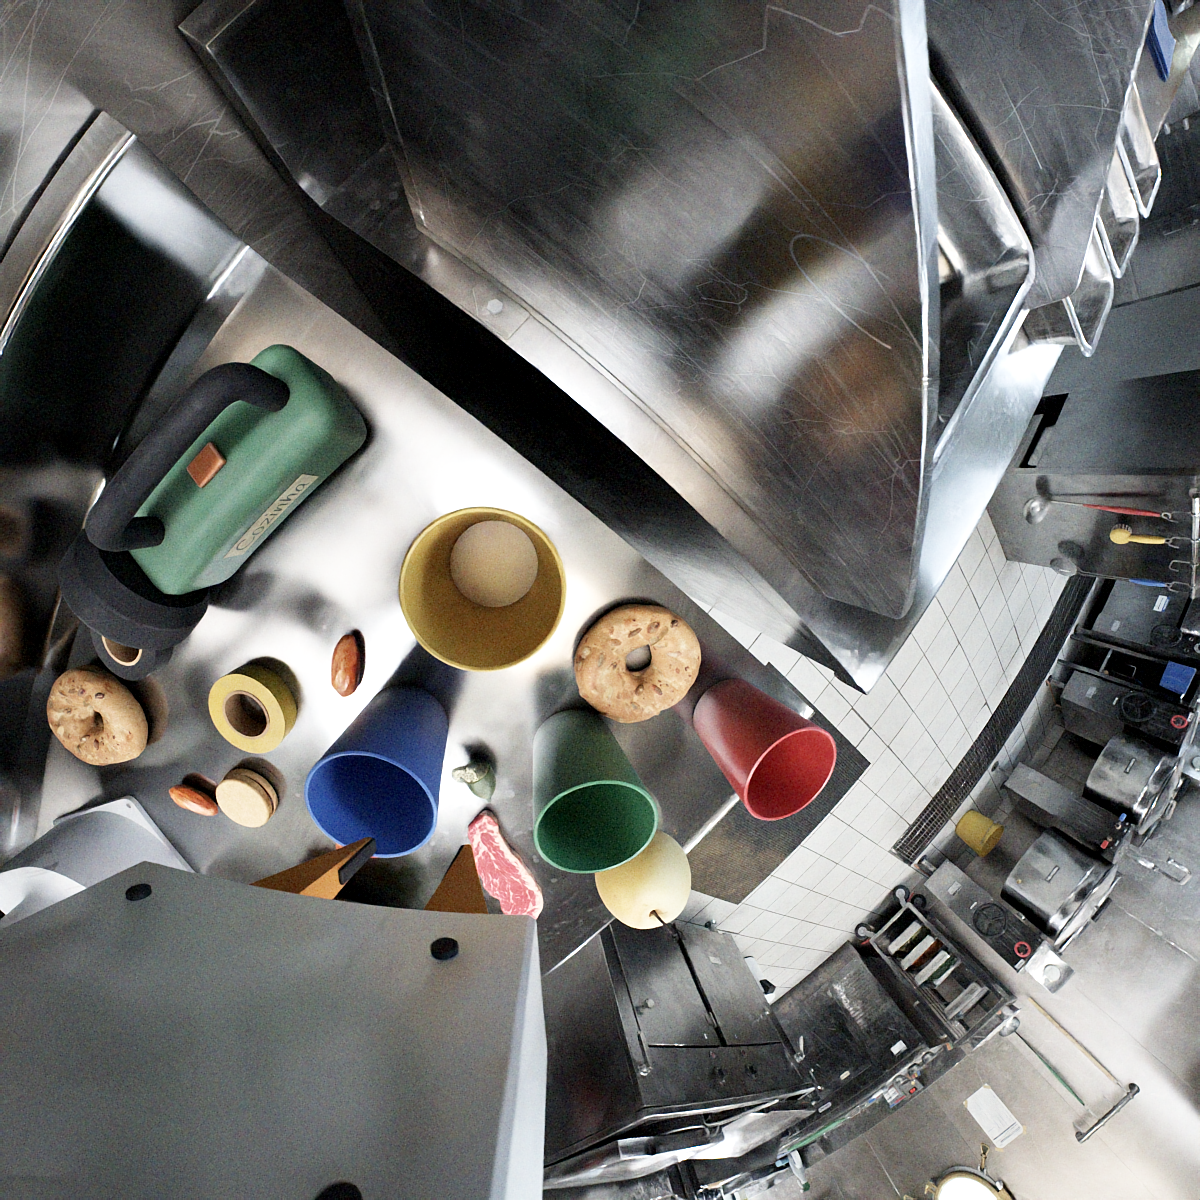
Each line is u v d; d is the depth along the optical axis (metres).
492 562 0.253
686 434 0.240
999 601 1.726
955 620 1.649
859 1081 1.545
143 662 0.193
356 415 0.193
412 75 0.080
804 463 0.176
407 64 0.076
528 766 0.298
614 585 0.278
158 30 0.060
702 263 0.108
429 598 0.195
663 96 0.061
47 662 0.177
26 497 0.122
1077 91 0.113
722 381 0.165
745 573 0.332
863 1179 1.374
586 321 0.190
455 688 0.271
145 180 0.089
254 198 0.150
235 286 0.166
